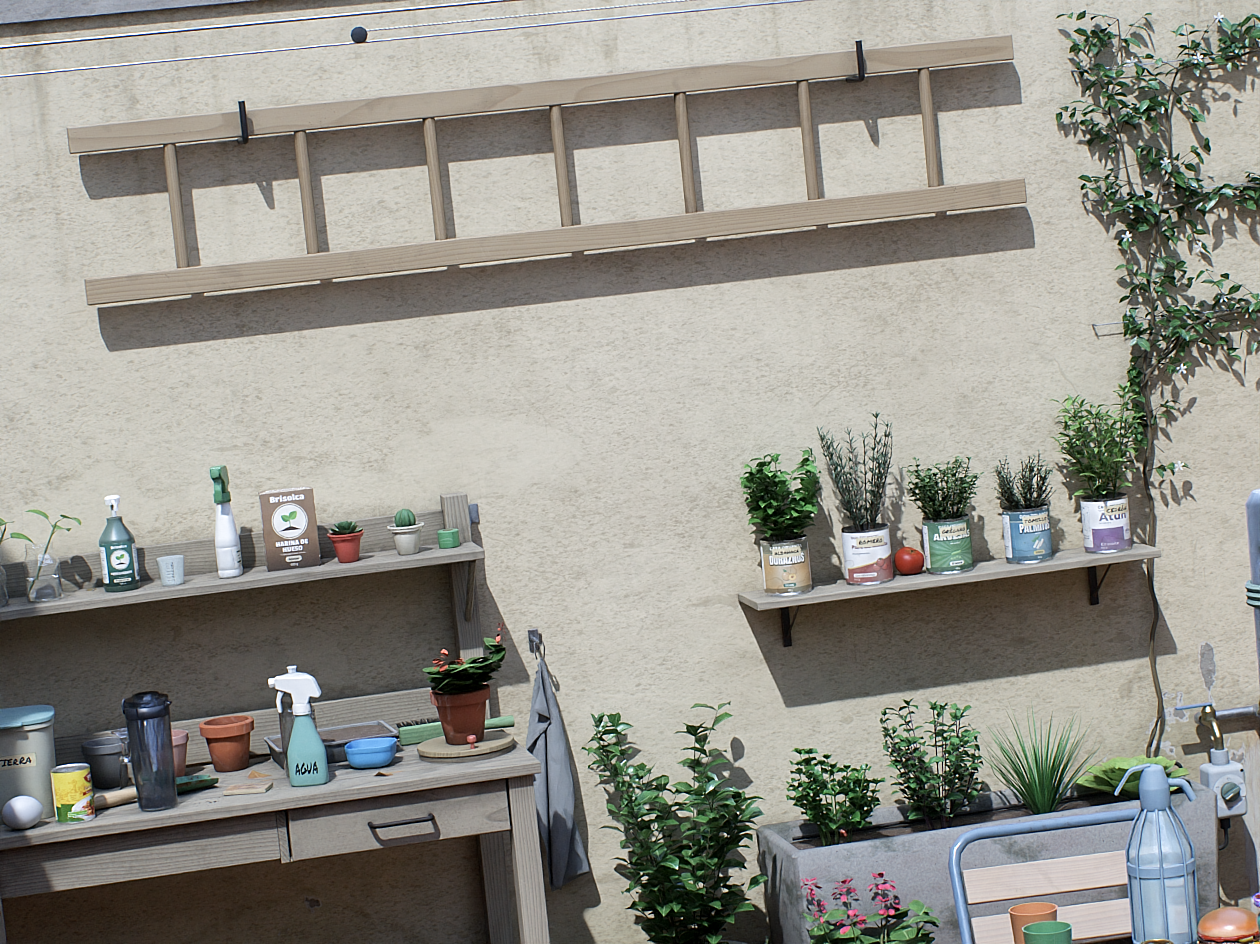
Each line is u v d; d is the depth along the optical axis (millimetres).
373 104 7094
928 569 7424
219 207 7112
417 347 7231
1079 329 7556
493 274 7253
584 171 7277
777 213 7303
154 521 7141
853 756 7529
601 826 7416
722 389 7387
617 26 7264
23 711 6806
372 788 6765
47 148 7023
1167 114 7529
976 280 7493
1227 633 7699
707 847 7162
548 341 7293
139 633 7155
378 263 7122
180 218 7029
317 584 7230
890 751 7547
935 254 7466
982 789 7397
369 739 7003
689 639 7422
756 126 7351
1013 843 7264
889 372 7467
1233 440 7660
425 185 7204
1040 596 7592
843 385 7447
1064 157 7512
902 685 7539
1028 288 7521
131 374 7103
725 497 7411
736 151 7346
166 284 7029
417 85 7181
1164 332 7601
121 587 6978
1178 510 7646
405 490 7253
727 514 7415
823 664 7494
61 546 7103
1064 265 7535
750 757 7477
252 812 6716
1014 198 7417
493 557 7309
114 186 7060
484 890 7306
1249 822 7752
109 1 7004
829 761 7518
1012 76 7469
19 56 6994
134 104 7054
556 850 7322
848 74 7314
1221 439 7654
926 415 7495
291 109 7057
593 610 7368
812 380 7430
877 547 7349
